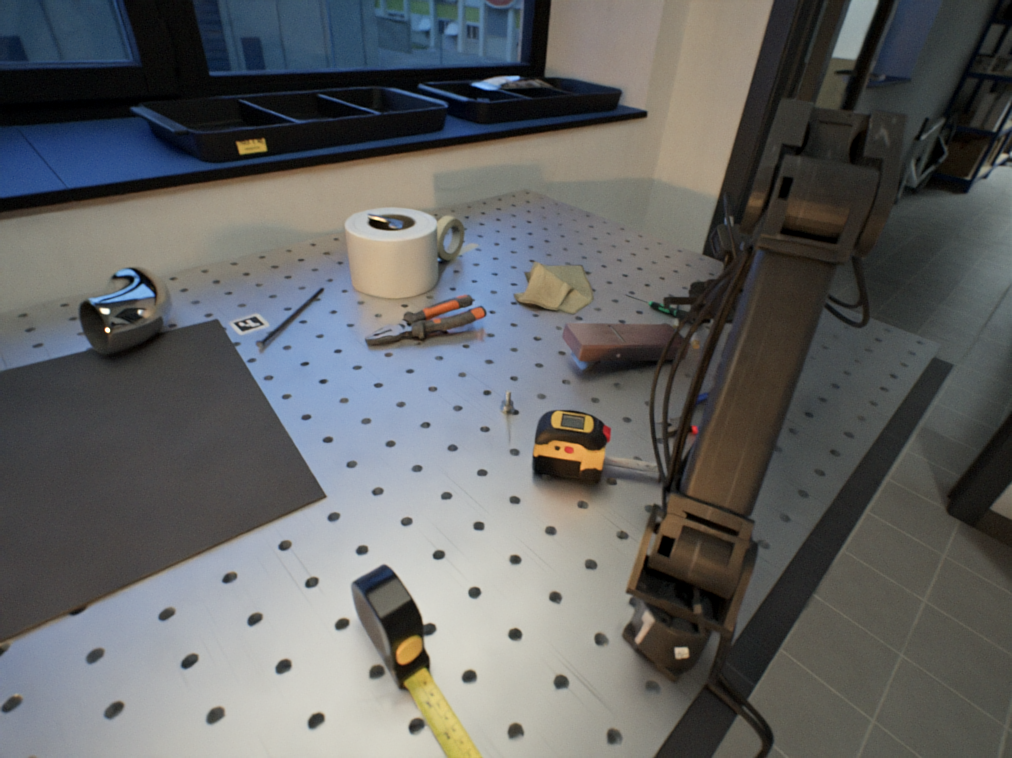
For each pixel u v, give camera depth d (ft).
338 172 3.695
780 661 4.113
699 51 5.608
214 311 2.775
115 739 1.235
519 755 1.264
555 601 1.631
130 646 1.403
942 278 10.494
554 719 1.331
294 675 1.373
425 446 2.078
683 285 3.414
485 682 1.391
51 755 1.202
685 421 1.496
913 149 12.814
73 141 3.365
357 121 3.686
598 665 1.446
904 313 9.130
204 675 1.358
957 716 3.875
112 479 1.830
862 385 2.629
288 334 2.648
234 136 3.167
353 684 1.365
